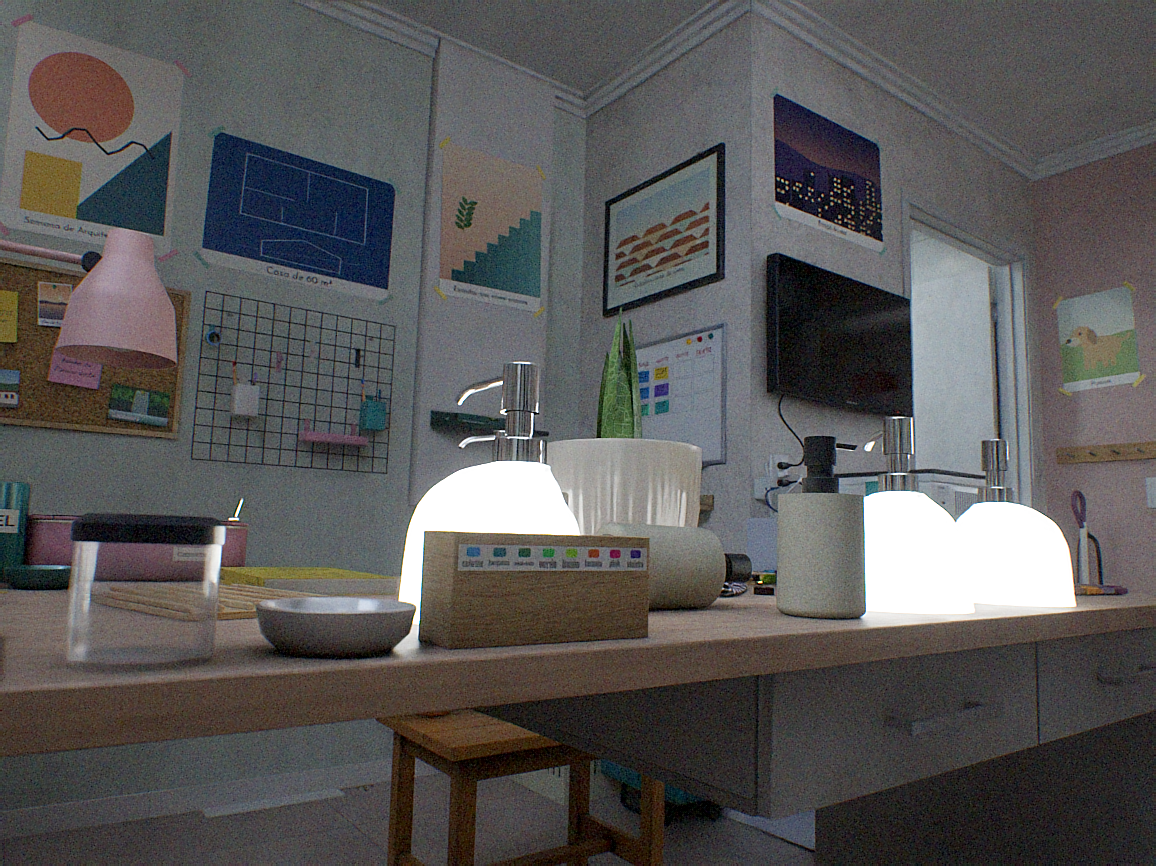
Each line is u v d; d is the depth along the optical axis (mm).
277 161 2537
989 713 704
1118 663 949
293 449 2499
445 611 424
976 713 691
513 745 1417
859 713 643
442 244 2798
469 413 2810
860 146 2896
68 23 2215
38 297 2119
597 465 930
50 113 2173
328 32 2673
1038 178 3683
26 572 675
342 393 2606
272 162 2527
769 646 522
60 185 2175
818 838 1517
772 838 2181
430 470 2705
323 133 2636
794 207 2635
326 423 2567
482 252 2891
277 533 2449
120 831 2073
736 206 2559
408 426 2735
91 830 2070
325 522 2540
